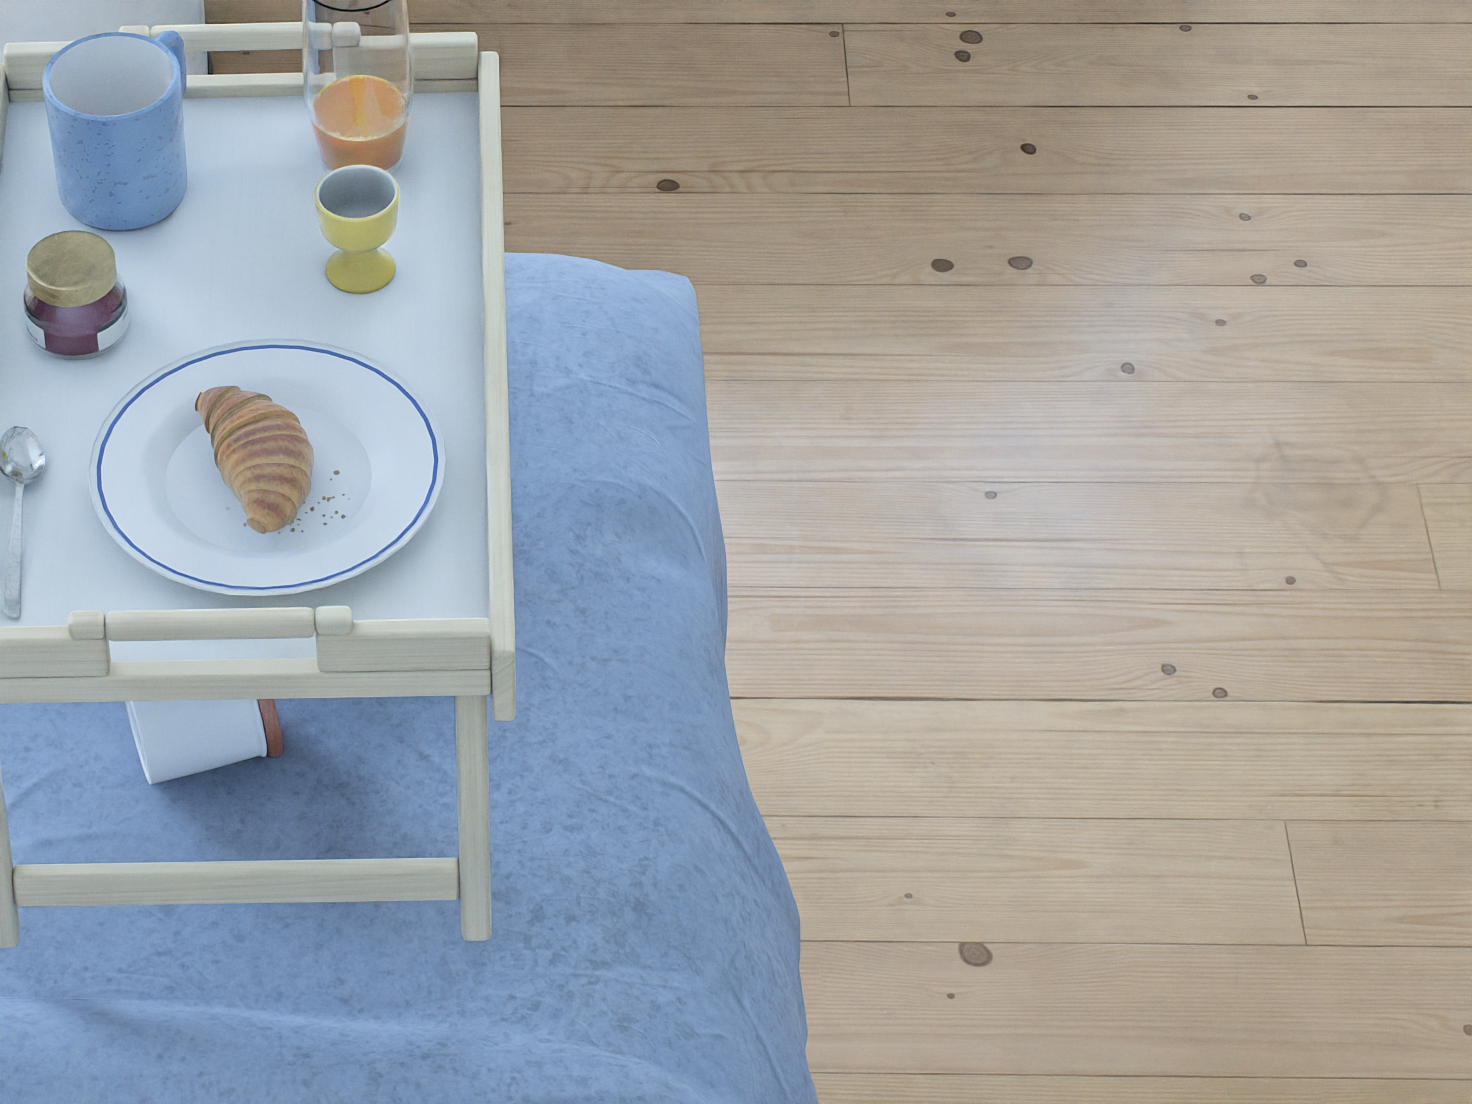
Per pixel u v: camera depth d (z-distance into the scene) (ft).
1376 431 10.552
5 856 6.992
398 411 7.012
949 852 9.582
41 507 6.942
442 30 11.840
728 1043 7.235
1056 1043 9.177
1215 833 9.602
